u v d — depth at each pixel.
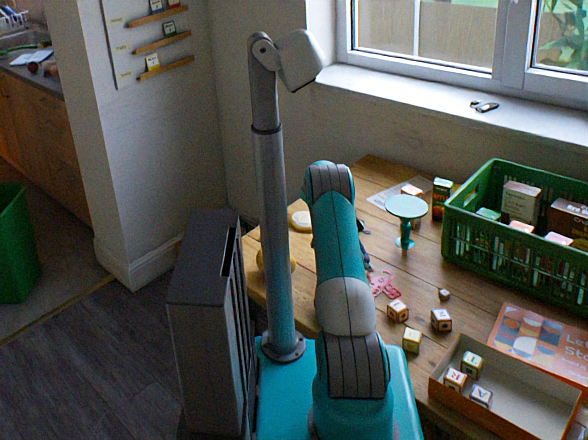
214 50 2.485
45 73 2.771
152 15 2.199
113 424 1.895
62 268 2.721
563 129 1.469
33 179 3.578
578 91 1.520
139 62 2.246
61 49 2.272
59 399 2.018
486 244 1.362
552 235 1.249
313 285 1.381
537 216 1.417
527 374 1.053
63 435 1.881
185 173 2.562
